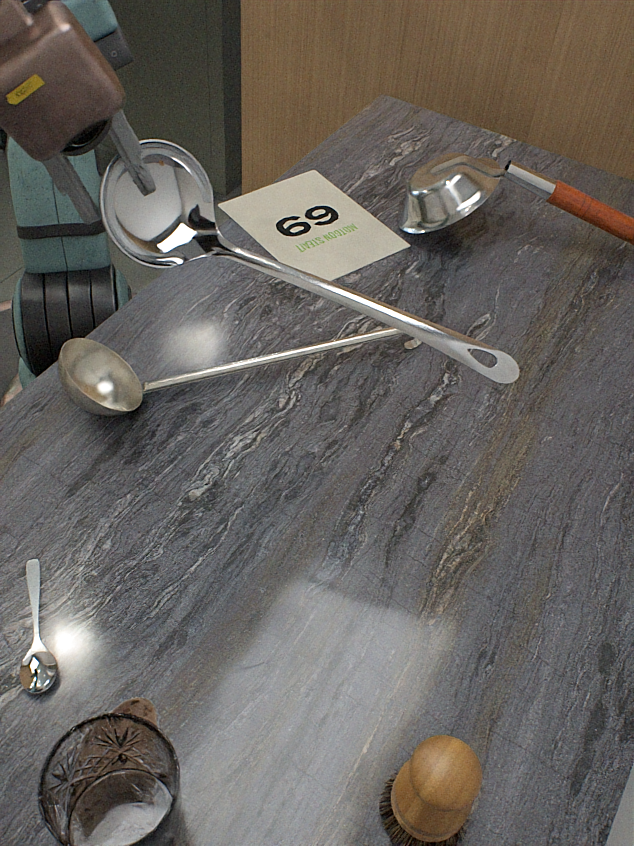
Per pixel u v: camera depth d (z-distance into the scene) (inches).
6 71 16.38
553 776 22.67
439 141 45.10
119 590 25.71
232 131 87.16
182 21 79.48
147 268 82.79
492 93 51.78
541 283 37.27
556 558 27.48
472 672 24.60
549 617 25.99
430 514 28.38
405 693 24.04
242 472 29.09
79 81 17.14
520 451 30.52
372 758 22.73
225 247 24.18
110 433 29.91
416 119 46.58
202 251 24.26
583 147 49.93
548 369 33.54
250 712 23.39
